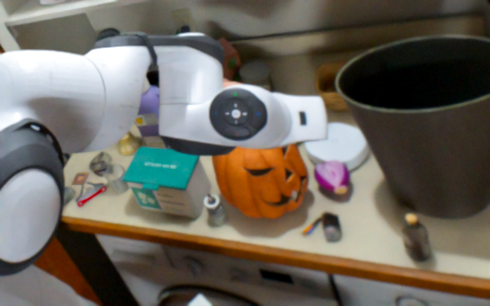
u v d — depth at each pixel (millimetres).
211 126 602
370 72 935
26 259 348
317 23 1441
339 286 973
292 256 952
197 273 1159
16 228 331
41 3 1405
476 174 819
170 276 1270
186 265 1147
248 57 1563
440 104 943
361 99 943
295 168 982
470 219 875
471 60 863
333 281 1016
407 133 797
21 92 420
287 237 990
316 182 1070
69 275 1228
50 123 431
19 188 336
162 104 697
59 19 1689
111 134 496
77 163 1485
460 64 881
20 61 437
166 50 616
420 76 931
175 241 1107
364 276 889
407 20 1323
